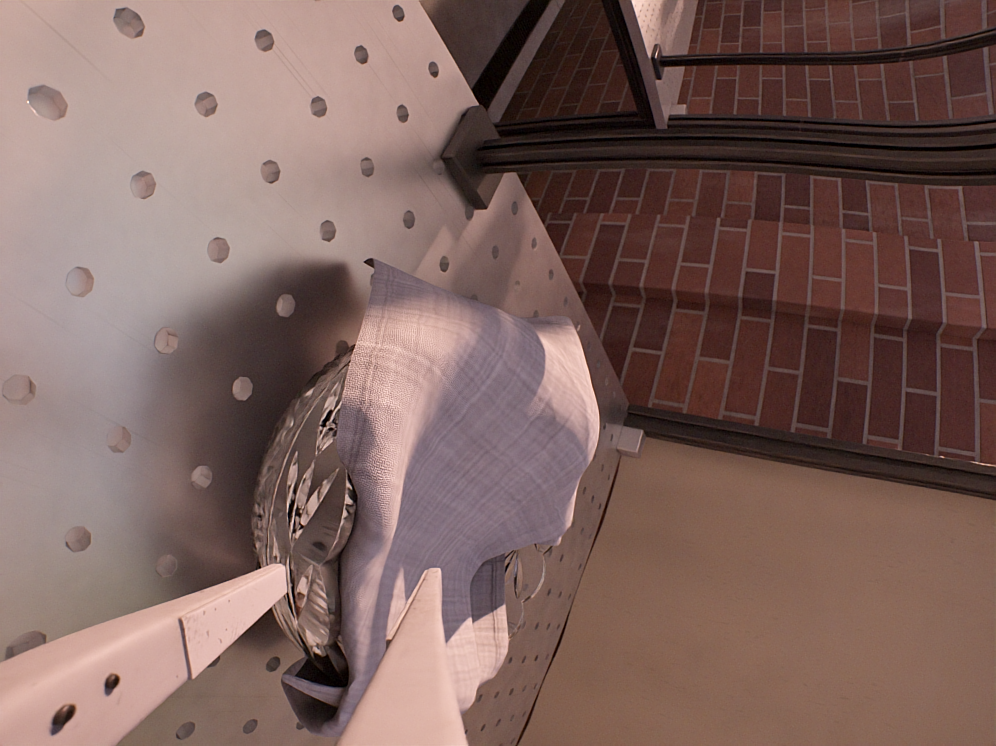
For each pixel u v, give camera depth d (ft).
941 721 1.618
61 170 0.512
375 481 0.595
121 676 0.231
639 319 3.804
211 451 0.785
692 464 2.637
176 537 0.734
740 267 3.460
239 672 0.851
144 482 0.681
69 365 0.564
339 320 0.995
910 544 1.952
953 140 0.701
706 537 2.464
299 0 0.757
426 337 0.710
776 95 4.203
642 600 2.411
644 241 3.920
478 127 1.215
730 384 3.281
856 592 1.977
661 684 2.194
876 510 2.097
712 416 3.242
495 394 0.822
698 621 2.245
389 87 0.994
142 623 0.272
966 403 2.470
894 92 3.635
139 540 0.674
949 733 1.600
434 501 0.812
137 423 0.665
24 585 0.524
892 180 0.780
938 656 1.697
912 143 0.734
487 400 0.816
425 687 0.224
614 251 3.999
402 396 0.648
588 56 5.693
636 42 2.915
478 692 1.775
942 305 2.650
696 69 4.816
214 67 0.664
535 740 2.290
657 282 3.706
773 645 2.030
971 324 2.516
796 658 1.952
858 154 0.776
